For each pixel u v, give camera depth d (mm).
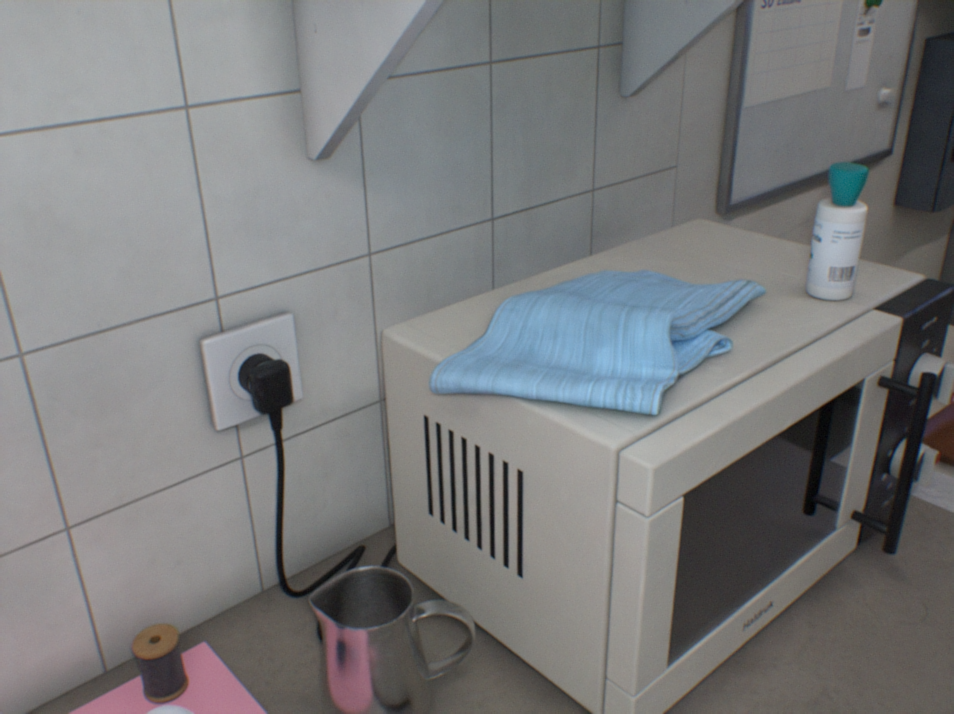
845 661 755
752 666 752
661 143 1037
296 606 829
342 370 827
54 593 704
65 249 626
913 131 1463
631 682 643
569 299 719
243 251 719
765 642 777
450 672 753
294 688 740
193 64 644
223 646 785
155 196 657
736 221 1210
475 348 710
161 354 700
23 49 569
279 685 743
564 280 849
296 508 843
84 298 646
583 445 603
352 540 906
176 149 656
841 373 710
